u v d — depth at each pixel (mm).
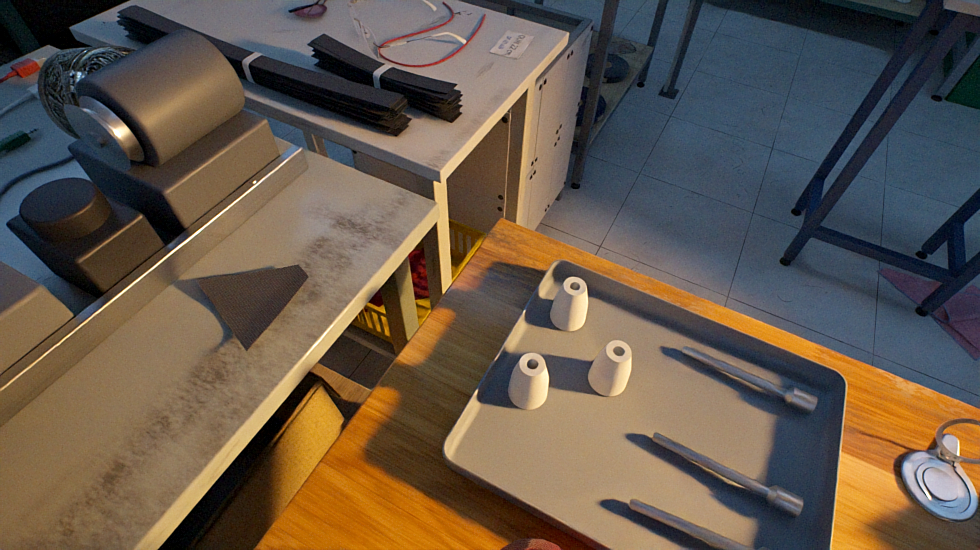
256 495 753
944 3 1004
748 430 425
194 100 468
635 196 1781
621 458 405
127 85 432
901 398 452
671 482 396
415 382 440
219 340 456
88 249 423
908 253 1673
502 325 480
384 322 1202
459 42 794
